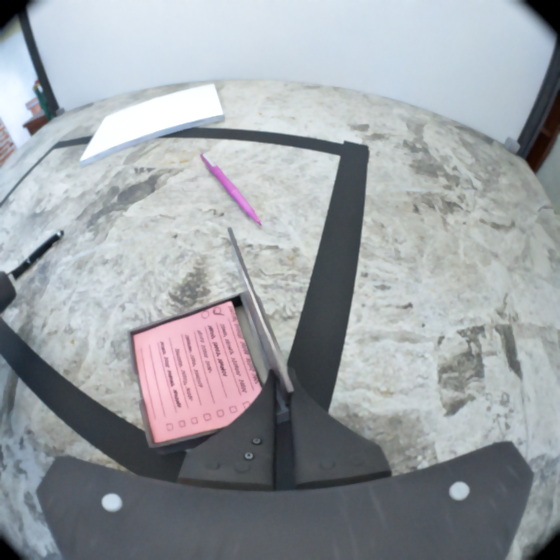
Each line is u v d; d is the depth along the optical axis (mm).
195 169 280
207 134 327
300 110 365
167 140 328
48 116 679
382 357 169
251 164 280
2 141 1566
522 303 184
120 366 166
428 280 199
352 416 149
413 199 251
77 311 188
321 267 206
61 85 491
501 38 185
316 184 259
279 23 340
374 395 156
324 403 154
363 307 188
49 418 137
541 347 158
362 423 147
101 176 294
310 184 259
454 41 252
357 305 189
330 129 328
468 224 235
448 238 224
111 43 383
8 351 163
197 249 218
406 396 153
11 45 813
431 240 222
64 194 284
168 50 420
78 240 232
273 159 285
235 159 287
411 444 136
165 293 197
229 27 361
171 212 244
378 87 416
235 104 388
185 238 225
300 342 176
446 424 140
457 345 169
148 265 211
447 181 274
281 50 399
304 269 206
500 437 126
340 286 197
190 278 204
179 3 301
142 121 357
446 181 274
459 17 199
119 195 266
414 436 138
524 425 125
